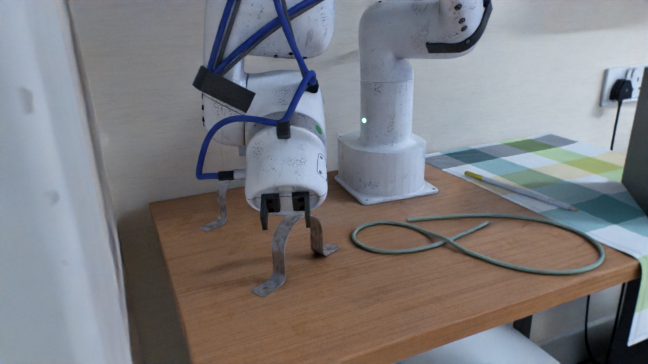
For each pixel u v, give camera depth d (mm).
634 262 551
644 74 713
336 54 829
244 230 653
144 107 730
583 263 550
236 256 586
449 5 570
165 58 720
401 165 719
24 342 68
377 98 707
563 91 1075
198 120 768
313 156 439
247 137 467
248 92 462
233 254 591
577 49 1053
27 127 60
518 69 1003
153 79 722
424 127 952
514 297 492
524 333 1154
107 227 469
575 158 897
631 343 590
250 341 439
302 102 465
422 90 923
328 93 845
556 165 864
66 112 84
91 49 678
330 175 849
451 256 572
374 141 732
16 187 62
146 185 767
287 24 413
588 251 575
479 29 624
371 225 657
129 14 683
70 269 68
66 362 71
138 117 731
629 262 550
